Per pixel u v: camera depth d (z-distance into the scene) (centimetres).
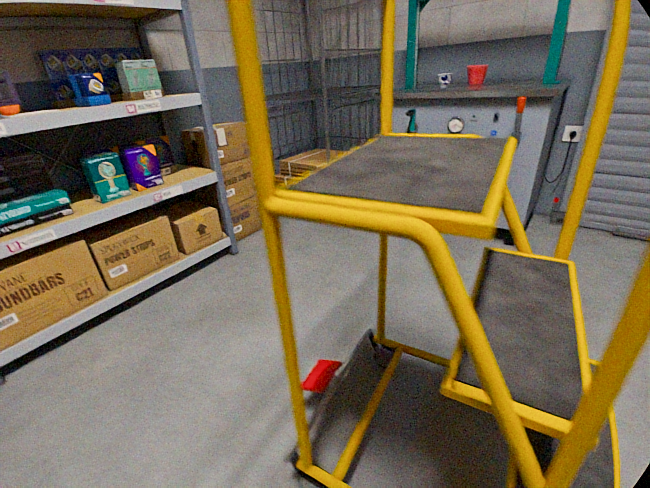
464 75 200.1
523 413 39.3
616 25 49.2
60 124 115.5
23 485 86.2
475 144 59.6
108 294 145.4
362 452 87.4
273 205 43.2
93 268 137.8
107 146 156.2
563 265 65.1
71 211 130.8
